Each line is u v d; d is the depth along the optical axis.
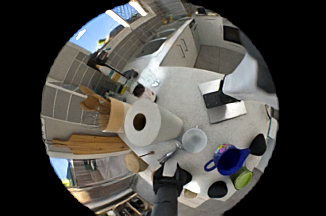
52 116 0.131
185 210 0.661
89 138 0.370
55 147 0.140
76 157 0.288
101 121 0.316
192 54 0.939
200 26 0.679
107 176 2.139
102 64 0.441
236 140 0.206
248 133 0.177
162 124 0.147
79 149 0.304
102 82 0.686
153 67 0.522
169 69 0.443
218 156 0.170
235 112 0.222
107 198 0.733
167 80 0.433
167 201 0.094
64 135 0.217
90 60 0.337
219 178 0.195
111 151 0.562
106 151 0.516
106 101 0.296
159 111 0.147
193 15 0.482
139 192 1.285
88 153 0.370
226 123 0.246
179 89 0.384
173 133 0.218
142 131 0.156
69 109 0.232
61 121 0.195
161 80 0.455
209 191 0.163
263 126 0.125
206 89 0.304
